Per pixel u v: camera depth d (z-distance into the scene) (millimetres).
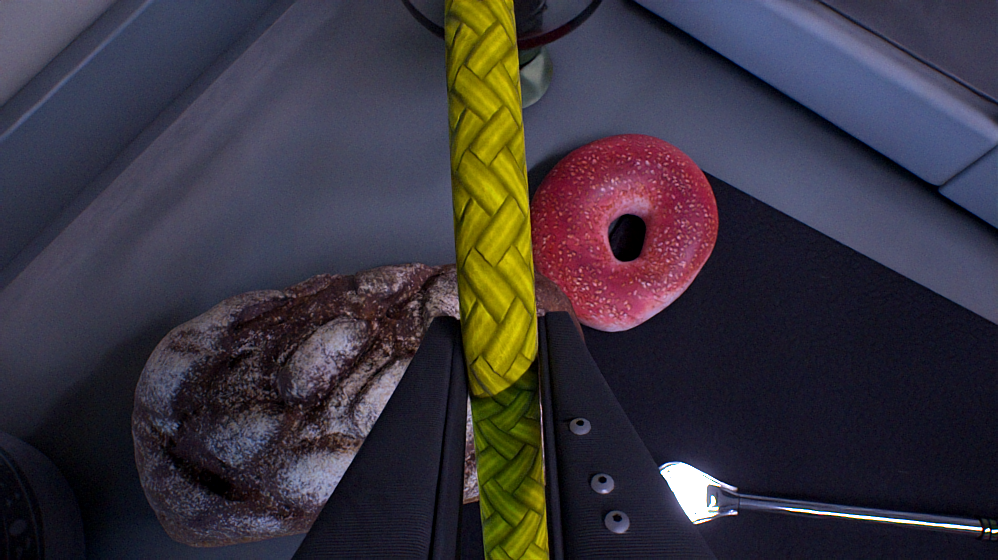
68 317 351
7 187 332
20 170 332
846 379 322
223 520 235
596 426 88
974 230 343
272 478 232
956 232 343
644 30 385
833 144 360
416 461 85
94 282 356
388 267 255
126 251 360
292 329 245
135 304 352
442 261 351
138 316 350
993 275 336
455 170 100
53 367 344
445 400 95
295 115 379
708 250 323
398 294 248
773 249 341
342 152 371
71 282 357
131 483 326
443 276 252
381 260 353
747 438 316
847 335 327
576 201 325
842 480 309
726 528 305
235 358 245
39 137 329
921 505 305
